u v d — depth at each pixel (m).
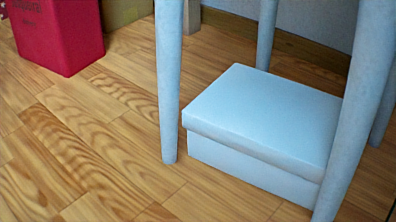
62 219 0.406
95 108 0.591
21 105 0.601
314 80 0.659
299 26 0.698
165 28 0.352
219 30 0.835
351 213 0.410
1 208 0.411
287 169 0.397
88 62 0.703
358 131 0.252
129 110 0.586
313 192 0.399
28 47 0.708
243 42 0.783
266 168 0.423
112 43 0.789
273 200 0.435
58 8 0.581
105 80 0.662
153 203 0.433
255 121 0.431
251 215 0.417
